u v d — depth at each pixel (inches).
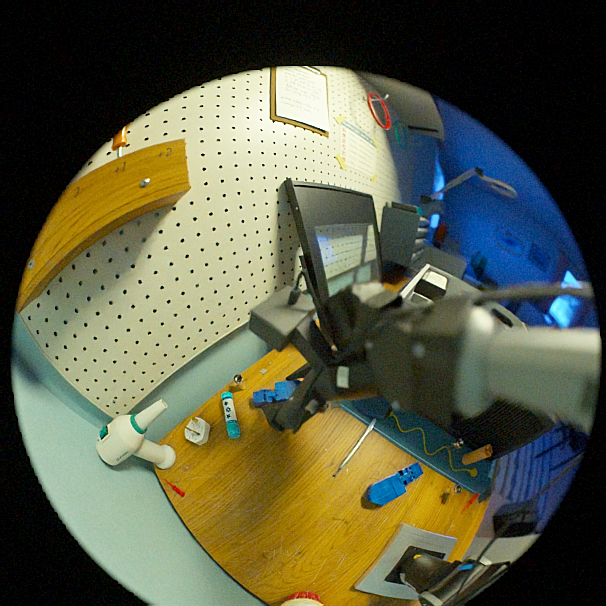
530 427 4.43
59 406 2.92
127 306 5.91
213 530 6.92
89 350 4.61
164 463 9.15
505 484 20.86
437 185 49.16
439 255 31.71
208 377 14.34
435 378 2.59
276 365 16.48
